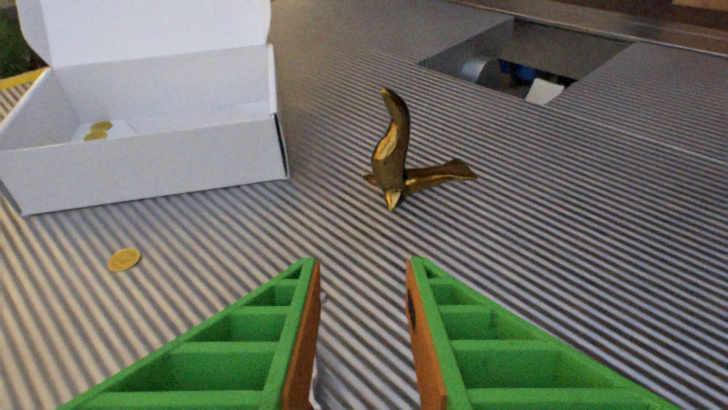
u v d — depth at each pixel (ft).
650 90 1.670
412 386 0.850
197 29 1.582
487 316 0.326
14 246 1.211
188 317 1.000
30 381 0.905
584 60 2.419
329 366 0.890
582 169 1.330
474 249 1.109
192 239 1.192
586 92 1.687
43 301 1.060
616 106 1.596
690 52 1.896
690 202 1.196
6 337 0.989
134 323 0.997
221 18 1.588
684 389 0.821
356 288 1.035
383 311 0.983
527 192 1.264
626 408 0.236
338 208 1.256
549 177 1.310
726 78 1.705
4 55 6.258
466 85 1.788
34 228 1.263
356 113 1.665
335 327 0.958
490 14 2.402
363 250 1.127
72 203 1.305
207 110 1.684
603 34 2.131
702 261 1.043
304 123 1.629
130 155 1.244
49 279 1.112
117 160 1.247
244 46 1.599
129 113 1.673
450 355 0.272
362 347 0.918
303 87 1.856
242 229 1.211
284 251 1.139
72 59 1.545
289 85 1.878
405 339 0.927
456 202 1.248
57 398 0.874
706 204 1.187
